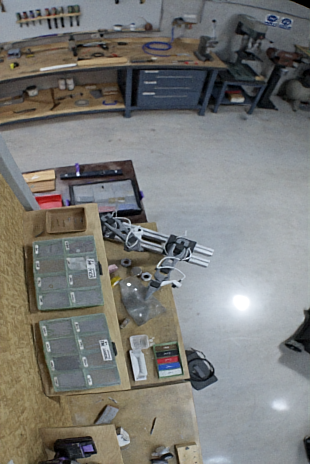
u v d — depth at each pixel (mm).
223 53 2552
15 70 2157
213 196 2733
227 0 1656
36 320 1134
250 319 2394
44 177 2046
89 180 2062
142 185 2756
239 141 2967
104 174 2045
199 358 2007
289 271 2522
